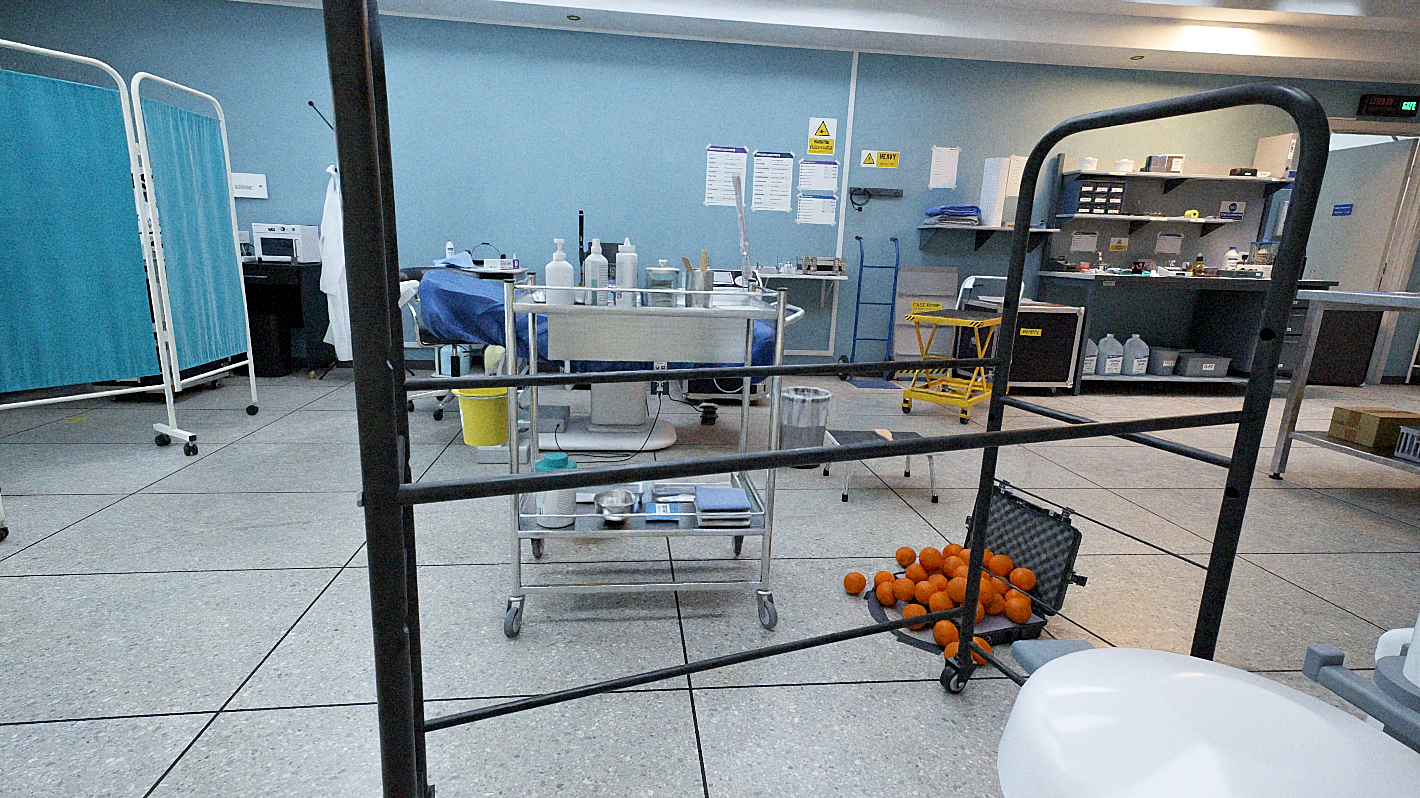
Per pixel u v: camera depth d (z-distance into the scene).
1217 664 0.225
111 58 4.577
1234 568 2.365
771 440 1.772
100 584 1.984
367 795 1.276
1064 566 1.863
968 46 4.957
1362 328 5.887
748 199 5.234
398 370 1.007
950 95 5.235
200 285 3.297
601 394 3.460
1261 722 0.185
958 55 5.171
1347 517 2.894
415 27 4.728
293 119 4.769
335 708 1.501
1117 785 0.172
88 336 2.840
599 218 5.140
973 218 5.176
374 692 1.556
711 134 5.099
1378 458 2.939
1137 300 5.783
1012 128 5.344
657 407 4.320
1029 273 5.622
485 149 4.946
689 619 1.898
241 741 1.400
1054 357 5.029
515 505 1.730
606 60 4.907
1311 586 2.261
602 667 1.672
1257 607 2.106
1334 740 0.180
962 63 5.193
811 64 5.071
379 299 0.547
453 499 0.609
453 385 1.045
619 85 4.953
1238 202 5.649
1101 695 0.200
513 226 5.084
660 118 5.033
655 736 1.447
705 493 1.925
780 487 2.966
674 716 1.510
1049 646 0.264
